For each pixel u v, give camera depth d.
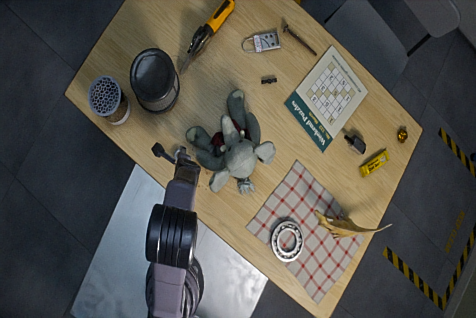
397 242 1.919
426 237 1.946
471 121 2.035
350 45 1.456
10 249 1.656
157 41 1.080
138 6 1.079
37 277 1.667
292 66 1.129
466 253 1.977
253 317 1.796
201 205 1.069
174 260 0.519
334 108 1.134
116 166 1.755
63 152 1.723
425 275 1.932
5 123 1.689
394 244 1.916
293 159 1.112
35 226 1.682
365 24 1.472
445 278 1.950
